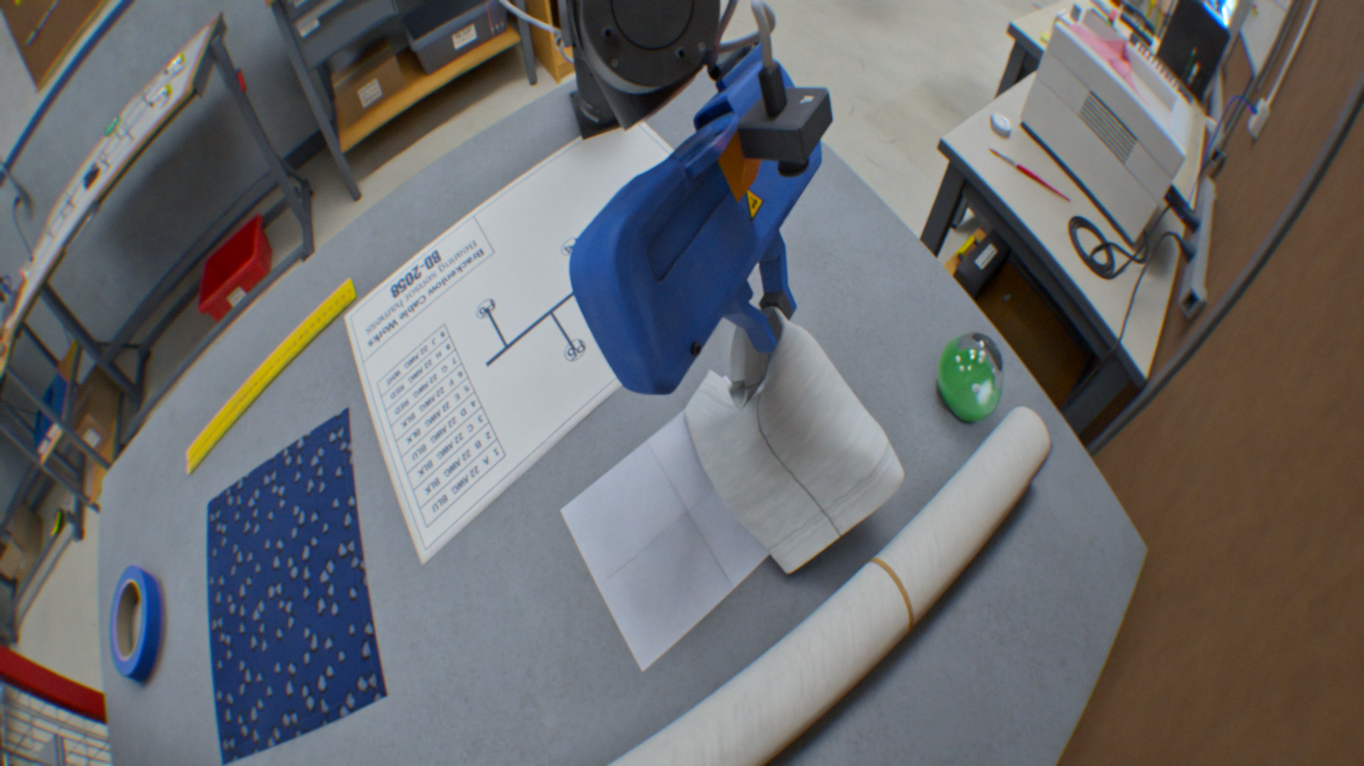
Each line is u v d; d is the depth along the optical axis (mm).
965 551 328
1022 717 306
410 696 322
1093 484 391
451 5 2008
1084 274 757
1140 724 230
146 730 249
